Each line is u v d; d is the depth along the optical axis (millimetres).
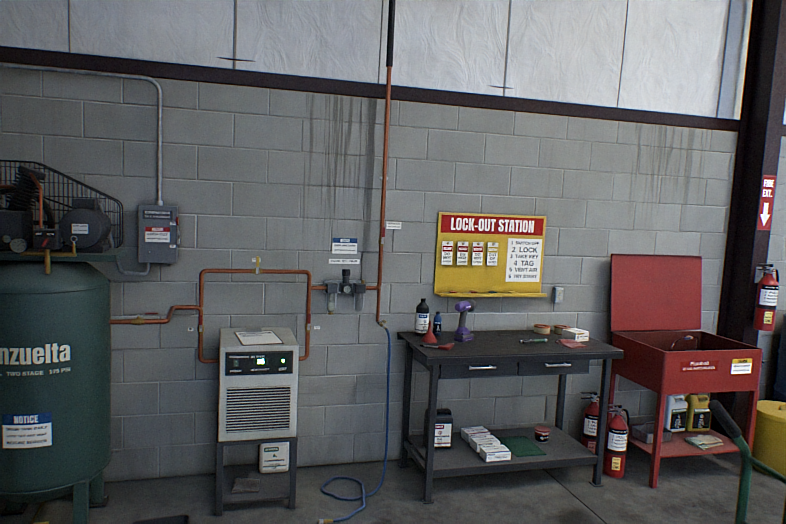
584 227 4294
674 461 4296
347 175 3786
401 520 3340
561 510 3532
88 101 3350
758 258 4429
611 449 3984
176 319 3610
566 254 4276
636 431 4129
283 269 3670
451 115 3924
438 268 4012
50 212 3113
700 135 4463
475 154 4001
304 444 3919
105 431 3065
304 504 3461
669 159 4414
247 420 3280
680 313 4446
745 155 4564
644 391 4601
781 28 4242
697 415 4296
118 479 3629
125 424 3602
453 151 3957
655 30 4444
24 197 2878
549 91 4273
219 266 3641
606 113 4224
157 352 3603
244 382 3253
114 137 3402
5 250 2831
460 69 4085
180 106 3477
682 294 4452
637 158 4341
